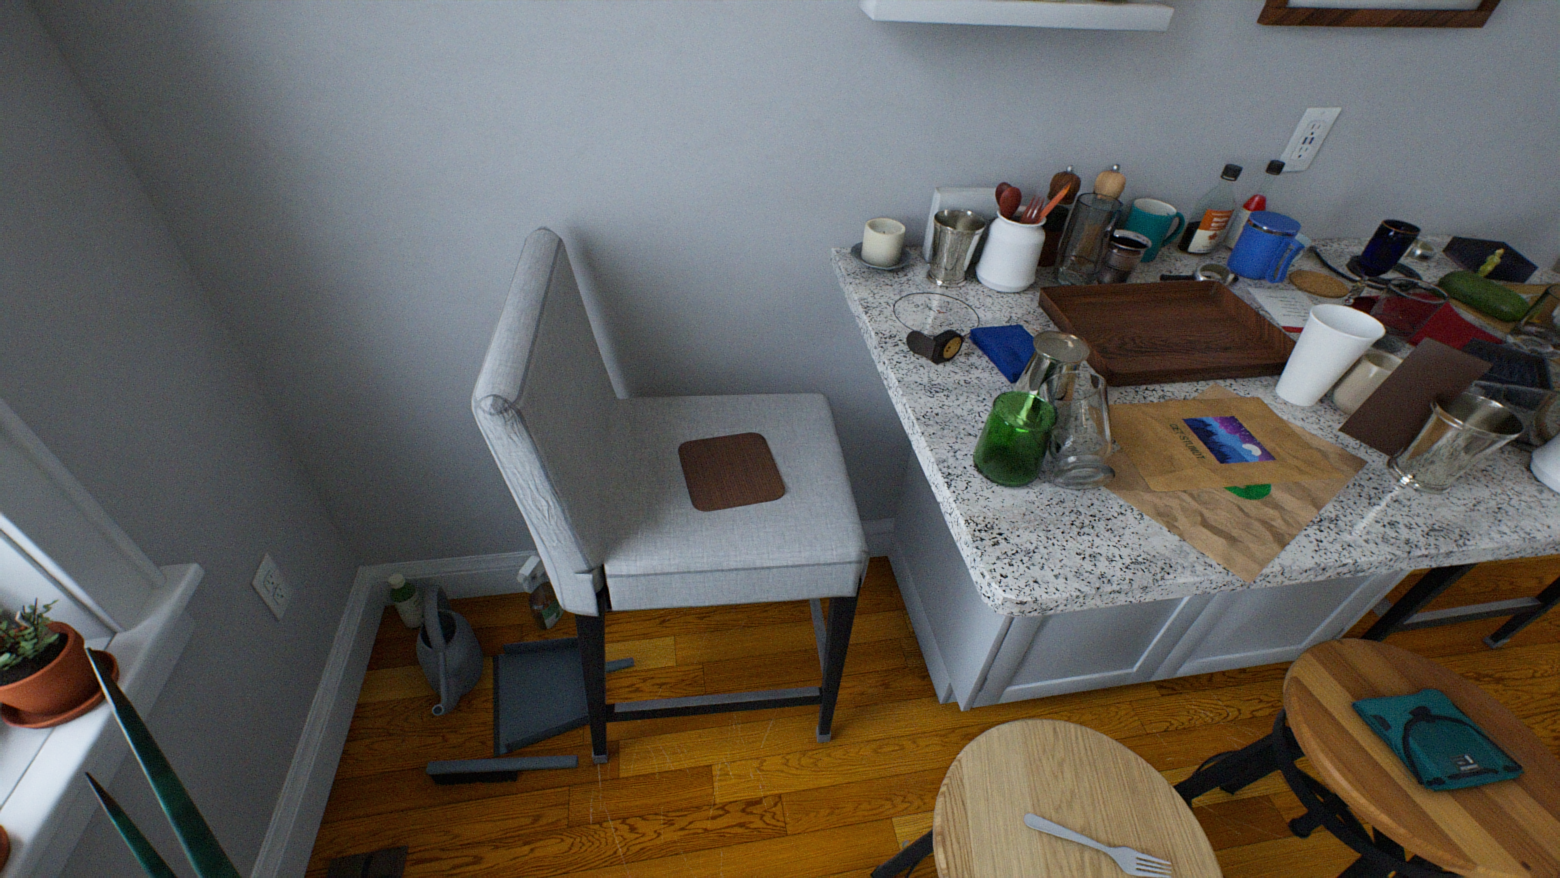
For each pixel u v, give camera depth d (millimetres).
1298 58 1237
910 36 1096
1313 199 1442
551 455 901
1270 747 1125
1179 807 891
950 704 1645
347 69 991
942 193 1210
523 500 930
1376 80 1293
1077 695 1686
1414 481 916
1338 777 955
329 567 1499
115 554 919
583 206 1179
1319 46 1230
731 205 1225
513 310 948
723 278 1317
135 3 909
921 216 1306
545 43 1013
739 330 1400
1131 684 1718
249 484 1239
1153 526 833
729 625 1761
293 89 996
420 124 1052
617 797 1437
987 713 1635
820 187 1233
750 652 1709
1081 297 1216
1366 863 1012
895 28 1084
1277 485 902
